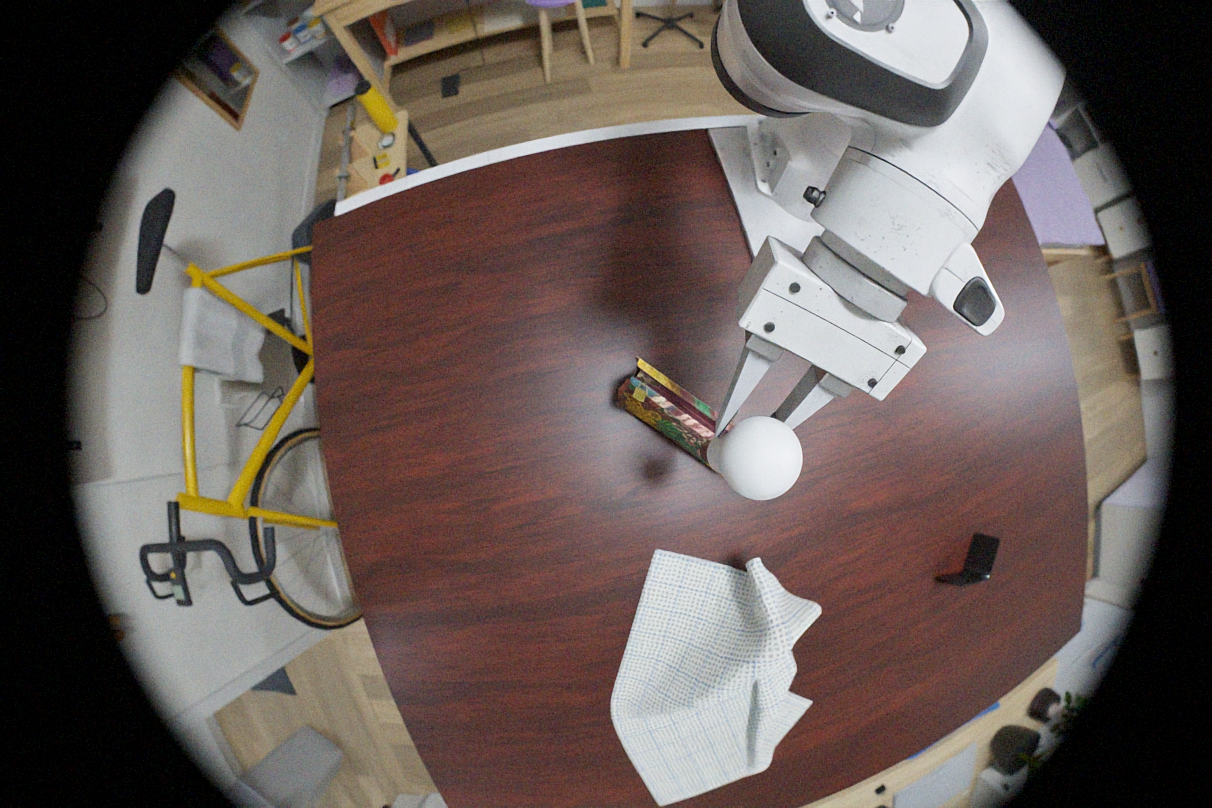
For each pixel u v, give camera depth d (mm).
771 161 511
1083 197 1070
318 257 539
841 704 500
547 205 551
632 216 552
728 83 205
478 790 475
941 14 75
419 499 515
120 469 521
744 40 120
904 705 500
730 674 396
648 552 517
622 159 560
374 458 518
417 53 1359
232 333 735
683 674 455
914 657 508
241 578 509
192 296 608
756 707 494
